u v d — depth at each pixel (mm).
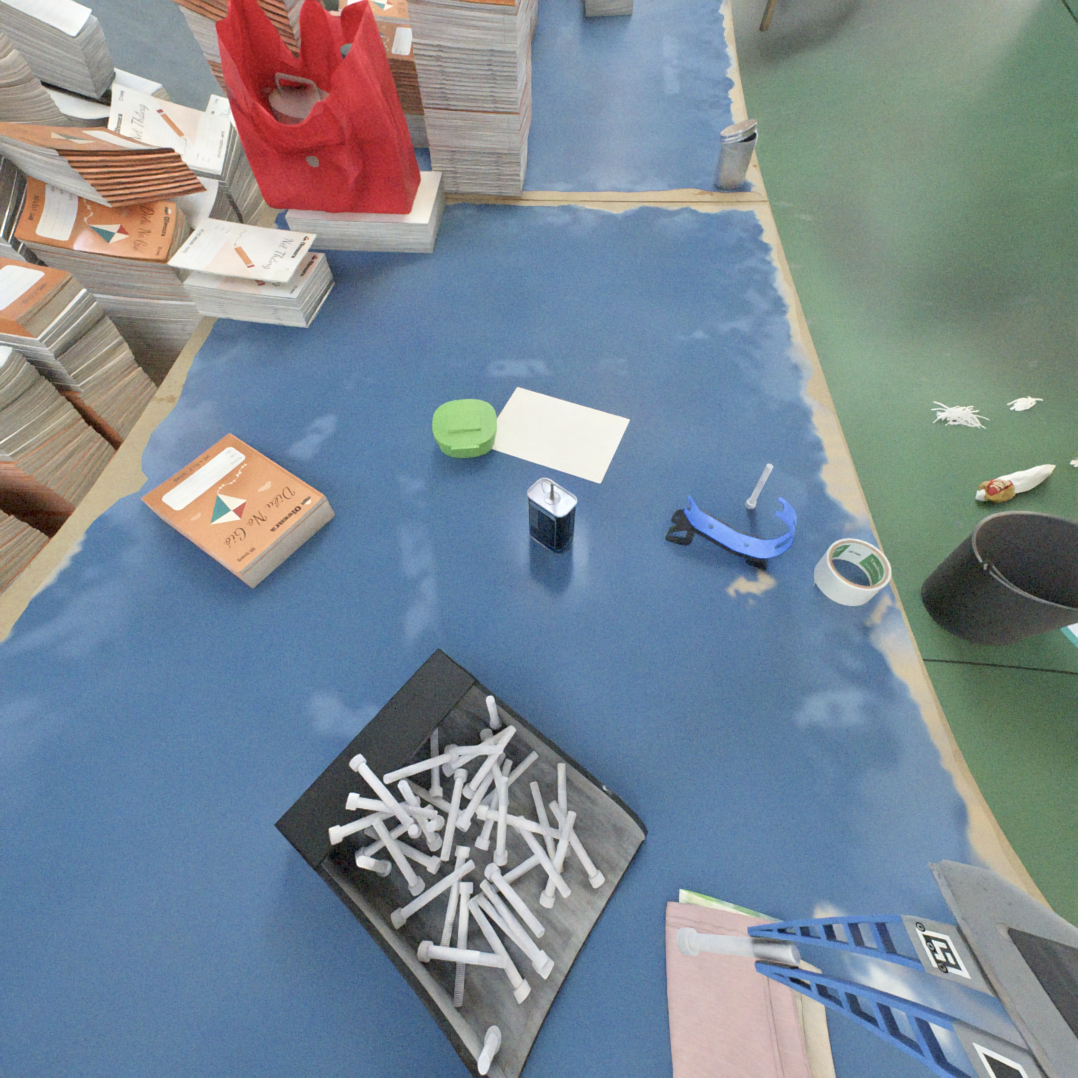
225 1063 596
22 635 836
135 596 867
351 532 931
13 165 1434
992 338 2362
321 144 1199
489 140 1443
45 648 824
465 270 1350
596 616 843
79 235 1349
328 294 1295
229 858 675
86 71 1608
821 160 3215
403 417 1079
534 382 1132
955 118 3278
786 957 381
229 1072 593
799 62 3814
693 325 1229
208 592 870
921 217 2860
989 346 2337
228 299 1201
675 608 850
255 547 856
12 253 1361
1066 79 3274
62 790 724
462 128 1433
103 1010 624
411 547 914
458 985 593
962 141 3161
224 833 688
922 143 3202
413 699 696
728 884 656
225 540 864
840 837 683
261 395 1113
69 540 925
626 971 614
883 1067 595
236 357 1176
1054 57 3389
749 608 850
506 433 1054
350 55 1136
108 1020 620
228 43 1173
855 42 3841
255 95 1261
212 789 715
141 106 1609
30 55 1600
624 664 801
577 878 652
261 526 877
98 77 1656
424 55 1351
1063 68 3326
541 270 1349
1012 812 1411
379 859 663
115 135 1472
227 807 704
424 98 1407
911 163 3118
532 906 637
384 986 610
